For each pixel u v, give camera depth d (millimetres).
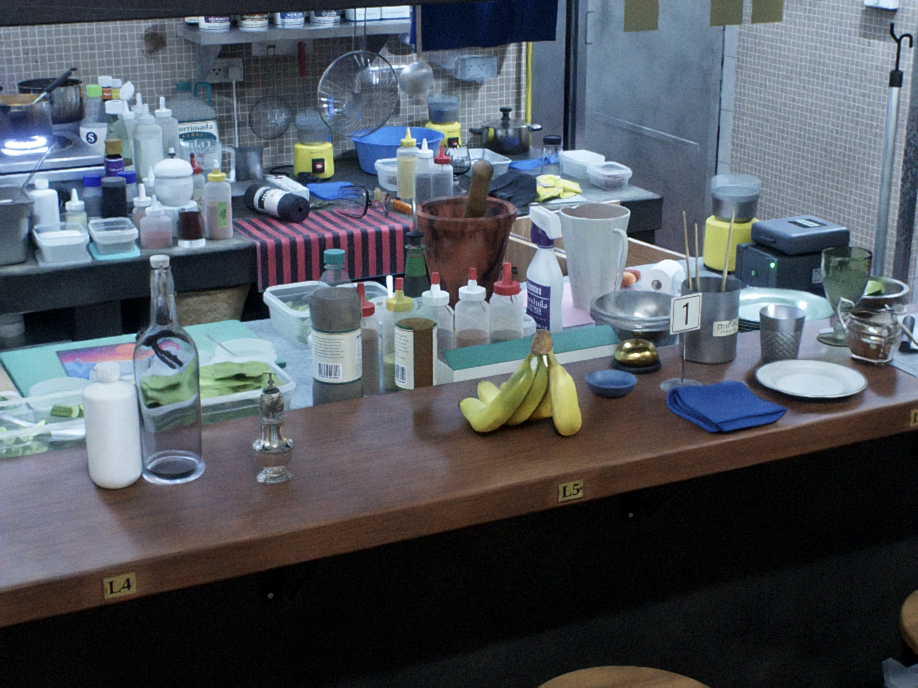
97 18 1900
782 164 5456
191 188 4000
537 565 2507
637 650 2662
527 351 2565
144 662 2230
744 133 5630
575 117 7859
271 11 1998
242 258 3925
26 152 3981
